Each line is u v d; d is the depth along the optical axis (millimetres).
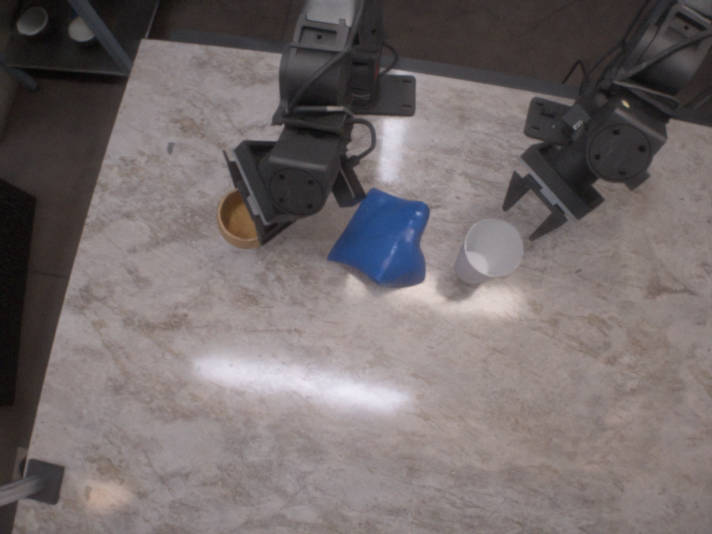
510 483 726
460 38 1718
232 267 799
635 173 446
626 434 735
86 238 815
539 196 560
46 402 764
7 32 1614
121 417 758
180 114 854
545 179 555
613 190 810
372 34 660
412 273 748
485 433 741
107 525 726
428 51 1710
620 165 449
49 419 759
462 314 777
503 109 842
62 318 790
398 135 836
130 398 763
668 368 752
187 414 757
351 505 726
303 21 449
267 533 721
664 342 760
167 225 816
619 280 781
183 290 794
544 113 821
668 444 730
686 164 816
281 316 782
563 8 1736
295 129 489
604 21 1723
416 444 741
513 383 754
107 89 1713
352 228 774
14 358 1513
